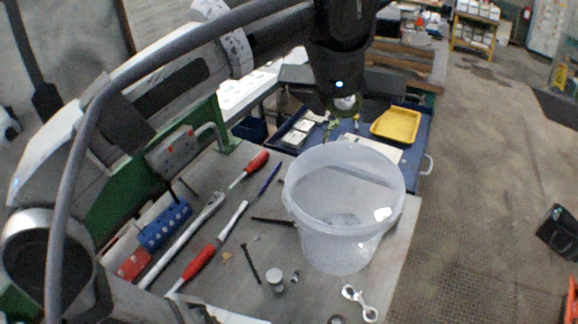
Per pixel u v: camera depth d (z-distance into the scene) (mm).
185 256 559
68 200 76
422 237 1499
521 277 1180
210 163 795
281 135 953
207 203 656
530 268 1205
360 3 158
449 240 1459
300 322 447
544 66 3997
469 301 1154
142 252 557
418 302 1205
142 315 197
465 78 3185
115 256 551
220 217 642
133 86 110
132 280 501
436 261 1368
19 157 287
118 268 526
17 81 251
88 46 357
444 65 1324
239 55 132
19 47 234
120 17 391
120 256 552
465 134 2236
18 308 293
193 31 73
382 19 249
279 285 462
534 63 4045
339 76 241
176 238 596
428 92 1197
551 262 1190
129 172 552
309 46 205
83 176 107
